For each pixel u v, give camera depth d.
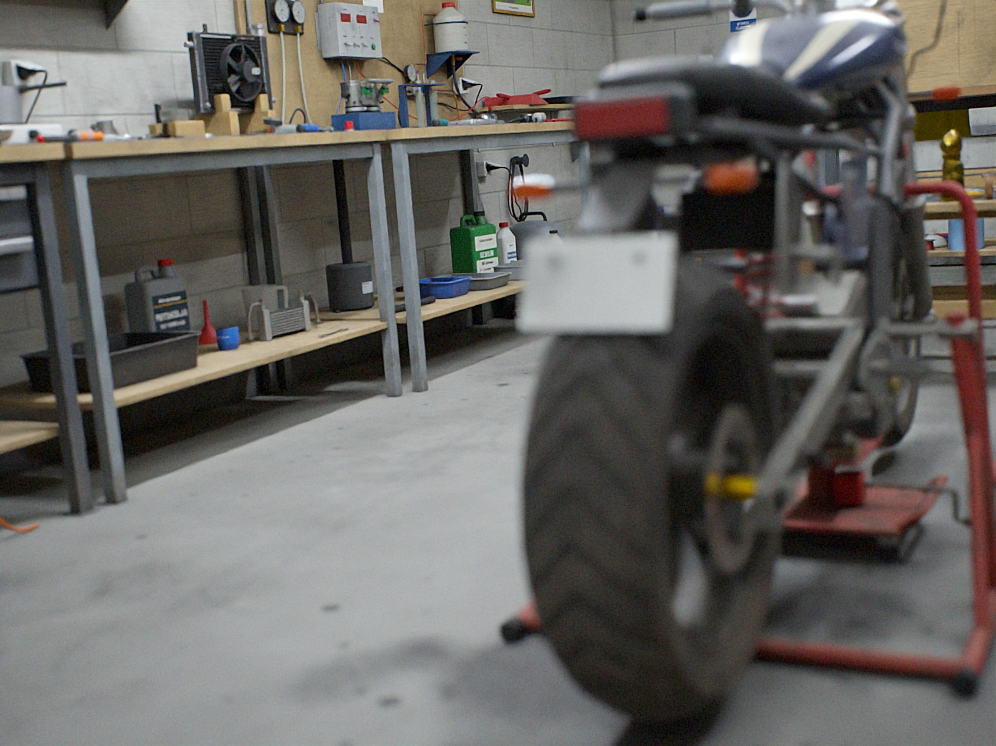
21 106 3.428
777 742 1.728
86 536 2.989
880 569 2.360
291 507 3.103
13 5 3.670
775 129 1.834
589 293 1.548
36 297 3.758
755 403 1.900
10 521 3.176
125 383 3.431
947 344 4.605
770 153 1.796
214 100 4.124
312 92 4.905
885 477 2.962
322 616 2.342
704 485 1.701
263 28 4.317
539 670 2.025
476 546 2.684
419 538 2.771
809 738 1.732
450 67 5.788
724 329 1.763
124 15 4.056
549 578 1.538
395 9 5.414
